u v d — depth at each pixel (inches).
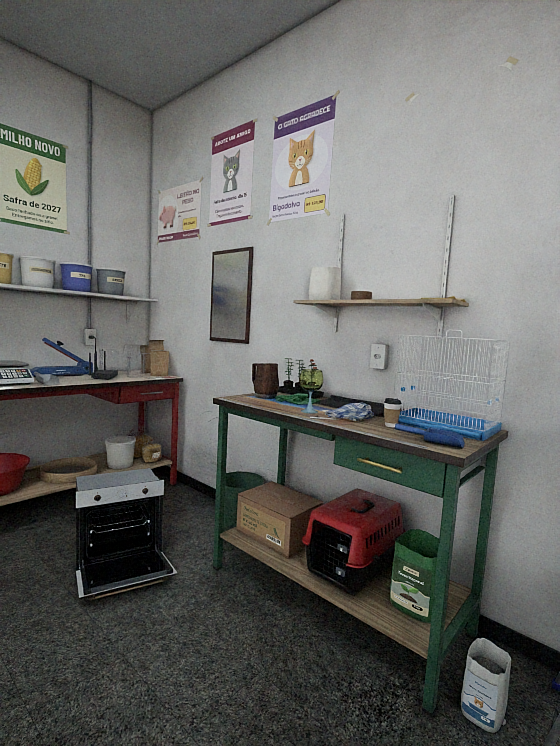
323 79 84.66
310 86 86.94
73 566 80.35
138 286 130.90
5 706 50.90
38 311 110.07
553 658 61.30
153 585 75.87
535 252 60.87
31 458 112.87
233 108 103.18
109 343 125.83
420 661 61.50
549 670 61.13
